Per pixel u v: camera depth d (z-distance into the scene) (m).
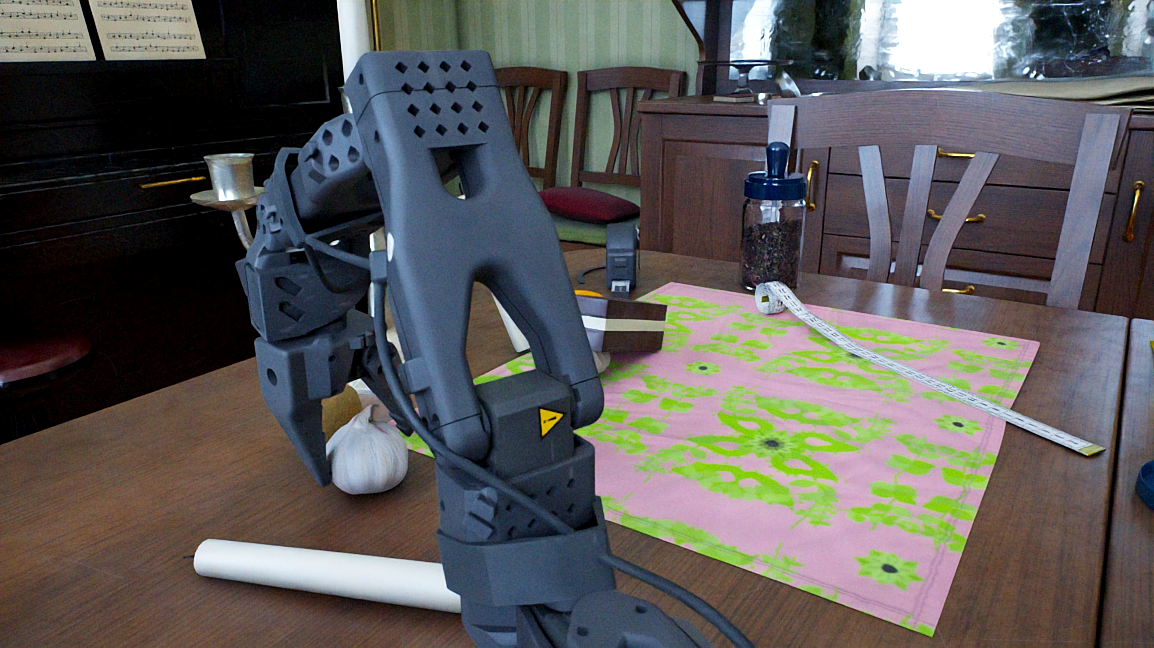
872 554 0.427
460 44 3.169
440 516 0.289
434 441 0.255
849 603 0.389
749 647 0.209
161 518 0.470
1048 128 0.932
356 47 0.604
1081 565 0.417
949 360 0.689
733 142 2.157
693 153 2.233
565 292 0.288
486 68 0.290
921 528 0.449
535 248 0.285
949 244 1.014
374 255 0.278
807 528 0.451
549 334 0.285
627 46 2.763
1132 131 1.660
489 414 0.265
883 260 1.061
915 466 0.516
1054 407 0.599
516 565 0.263
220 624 0.382
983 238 1.874
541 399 0.271
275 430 0.579
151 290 1.933
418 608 0.391
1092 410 0.593
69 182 1.520
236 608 0.393
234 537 0.451
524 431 0.269
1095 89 1.741
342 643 0.369
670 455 0.534
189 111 1.930
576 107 2.861
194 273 2.016
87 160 1.703
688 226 2.302
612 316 0.621
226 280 2.092
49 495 0.497
